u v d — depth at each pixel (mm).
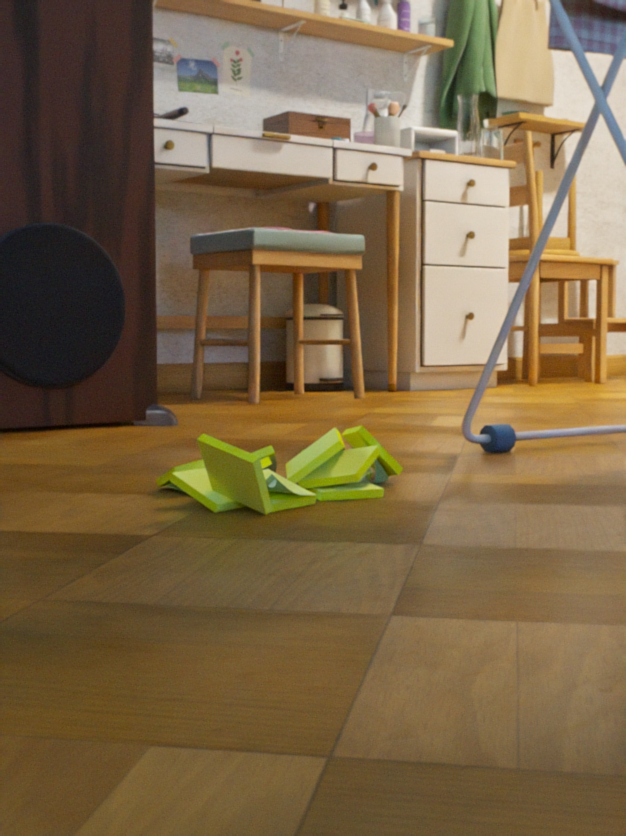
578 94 4494
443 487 1351
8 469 1532
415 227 3458
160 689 590
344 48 3817
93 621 728
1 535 1036
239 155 3053
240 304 3642
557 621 727
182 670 623
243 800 450
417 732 526
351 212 3727
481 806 444
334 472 1272
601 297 3952
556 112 4428
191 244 3077
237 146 3047
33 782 468
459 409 2694
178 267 3503
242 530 1061
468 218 3552
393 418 2419
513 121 4146
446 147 3599
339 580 847
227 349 3624
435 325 3500
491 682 601
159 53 3418
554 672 618
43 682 602
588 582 840
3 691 587
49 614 747
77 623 723
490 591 811
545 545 985
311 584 834
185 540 1010
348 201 3738
